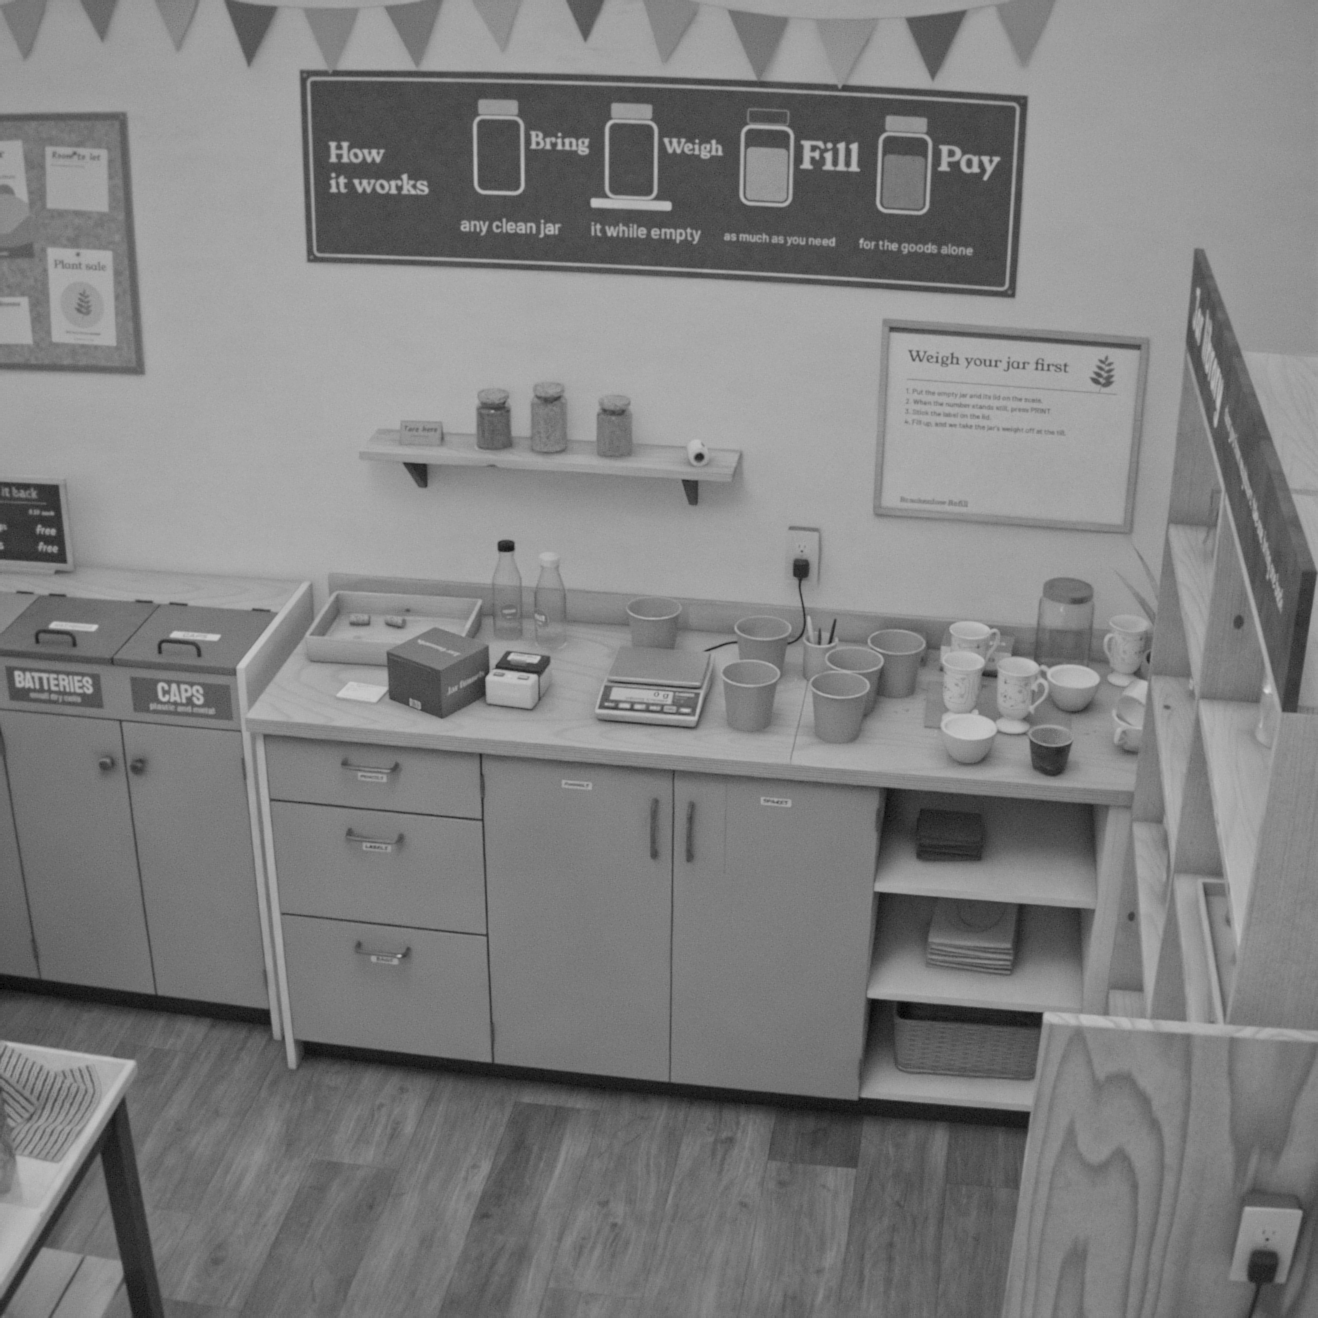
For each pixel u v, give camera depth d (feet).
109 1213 13.329
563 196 13.687
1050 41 12.766
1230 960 9.434
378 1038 14.639
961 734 13.264
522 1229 13.361
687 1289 12.861
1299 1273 7.840
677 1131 14.343
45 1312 10.811
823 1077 14.195
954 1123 14.442
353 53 13.473
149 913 14.886
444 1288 12.815
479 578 15.037
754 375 14.057
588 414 14.361
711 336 13.982
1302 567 7.022
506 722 13.538
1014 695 13.313
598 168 13.568
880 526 14.395
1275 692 7.459
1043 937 14.442
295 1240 13.181
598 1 13.072
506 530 14.839
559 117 13.453
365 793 13.749
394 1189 13.695
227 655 14.019
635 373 14.179
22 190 14.214
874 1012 15.136
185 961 15.026
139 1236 10.944
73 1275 11.125
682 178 13.514
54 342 14.702
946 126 13.097
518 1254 13.134
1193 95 12.767
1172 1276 7.931
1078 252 13.341
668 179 13.531
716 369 14.079
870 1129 14.381
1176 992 10.516
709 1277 12.967
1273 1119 7.533
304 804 13.871
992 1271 13.018
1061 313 13.538
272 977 14.958
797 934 13.715
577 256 13.857
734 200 13.528
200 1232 13.206
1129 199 13.132
